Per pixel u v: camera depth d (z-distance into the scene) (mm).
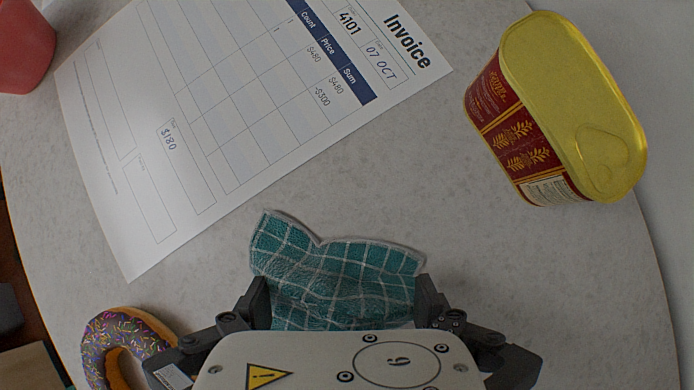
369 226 230
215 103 241
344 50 240
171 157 238
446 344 124
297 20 244
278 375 105
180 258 233
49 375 939
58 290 234
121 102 245
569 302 219
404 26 241
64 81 251
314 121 236
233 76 242
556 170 164
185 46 246
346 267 221
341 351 120
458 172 231
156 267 233
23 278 1116
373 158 234
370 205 231
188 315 229
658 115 183
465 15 241
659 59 159
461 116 234
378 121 236
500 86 169
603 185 147
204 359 145
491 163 231
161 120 241
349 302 187
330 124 236
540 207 226
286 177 235
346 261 221
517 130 179
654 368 207
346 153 235
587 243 222
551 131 148
